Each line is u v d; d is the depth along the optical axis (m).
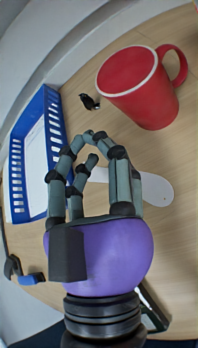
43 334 0.217
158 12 0.177
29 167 0.432
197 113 0.157
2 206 0.671
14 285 0.810
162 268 0.165
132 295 0.076
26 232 0.437
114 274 0.074
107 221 0.088
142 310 0.147
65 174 0.149
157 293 0.160
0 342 0.345
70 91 0.351
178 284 0.144
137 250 0.080
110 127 0.251
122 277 0.075
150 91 0.118
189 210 0.157
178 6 0.142
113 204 0.099
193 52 0.150
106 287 0.071
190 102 0.163
